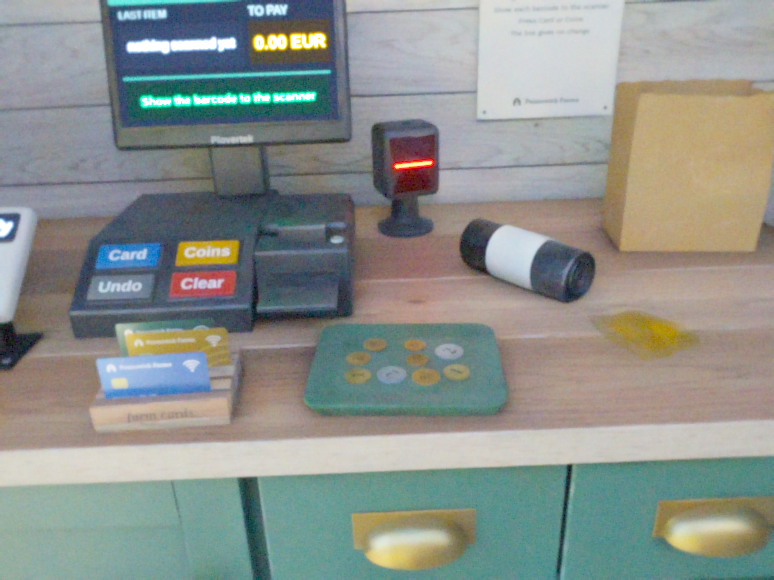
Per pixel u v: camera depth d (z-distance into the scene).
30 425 0.543
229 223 0.759
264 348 0.648
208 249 0.706
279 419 0.539
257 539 0.602
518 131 1.027
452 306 0.721
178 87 0.798
